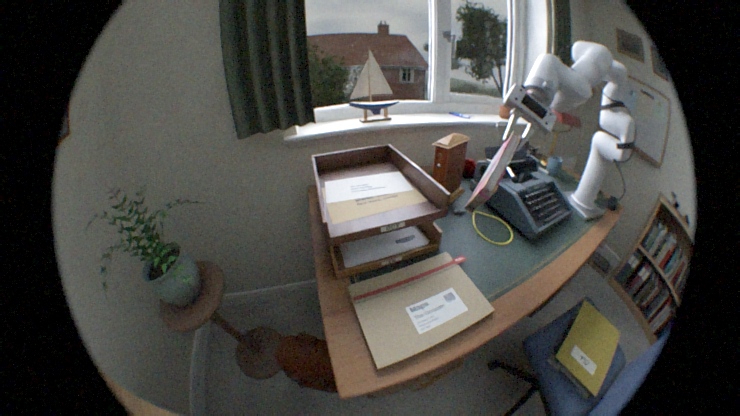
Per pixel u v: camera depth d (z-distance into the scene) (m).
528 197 0.544
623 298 0.720
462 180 0.795
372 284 0.409
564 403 0.244
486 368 0.741
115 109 0.323
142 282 0.503
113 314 0.263
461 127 0.873
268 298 1.112
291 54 0.464
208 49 0.422
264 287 1.070
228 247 0.853
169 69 0.389
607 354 0.268
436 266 0.439
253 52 0.421
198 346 0.716
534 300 0.343
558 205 0.542
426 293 0.384
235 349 0.826
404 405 0.649
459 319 0.329
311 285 1.149
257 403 0.601
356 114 0.882
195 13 0.320
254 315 1.029
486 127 0.913
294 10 0.400
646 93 0.410
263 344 0.848
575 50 0.313
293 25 0.422
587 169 0.534
